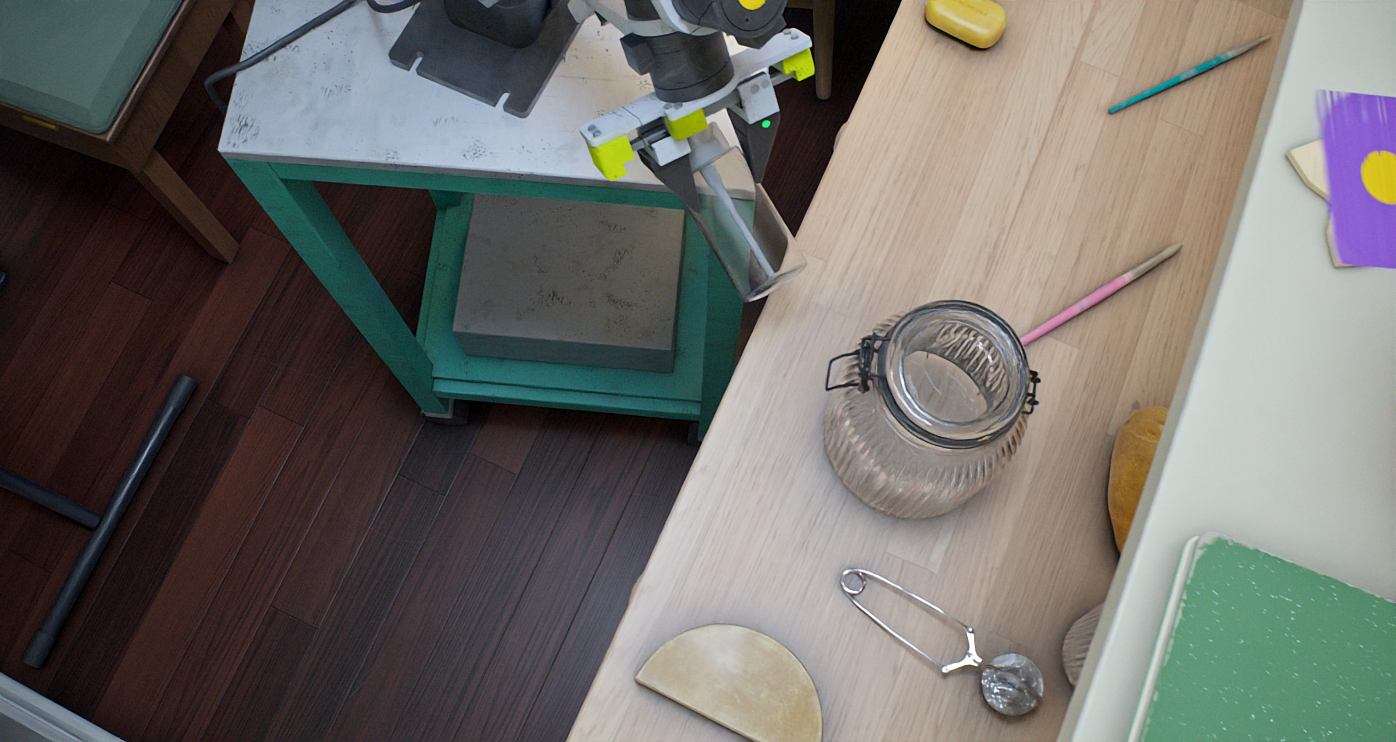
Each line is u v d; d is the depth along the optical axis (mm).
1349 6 504
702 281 1617
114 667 1666
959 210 952
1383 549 432
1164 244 946
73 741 1556
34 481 1746
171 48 1477
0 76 1387
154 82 1467
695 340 1592
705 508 879
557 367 1579
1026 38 1001
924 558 870
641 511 1745
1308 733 400
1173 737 399
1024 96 984
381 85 938
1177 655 408
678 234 1528
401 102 934
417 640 1686
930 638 852
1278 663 407
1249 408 448
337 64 944
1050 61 995
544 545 1729
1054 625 856
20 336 1814
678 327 1598
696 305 1607
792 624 855
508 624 1694
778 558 869
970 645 832
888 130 973
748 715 807
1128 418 864
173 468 1755
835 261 938
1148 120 980
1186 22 1009
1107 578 866
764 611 857
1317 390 451
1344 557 431
